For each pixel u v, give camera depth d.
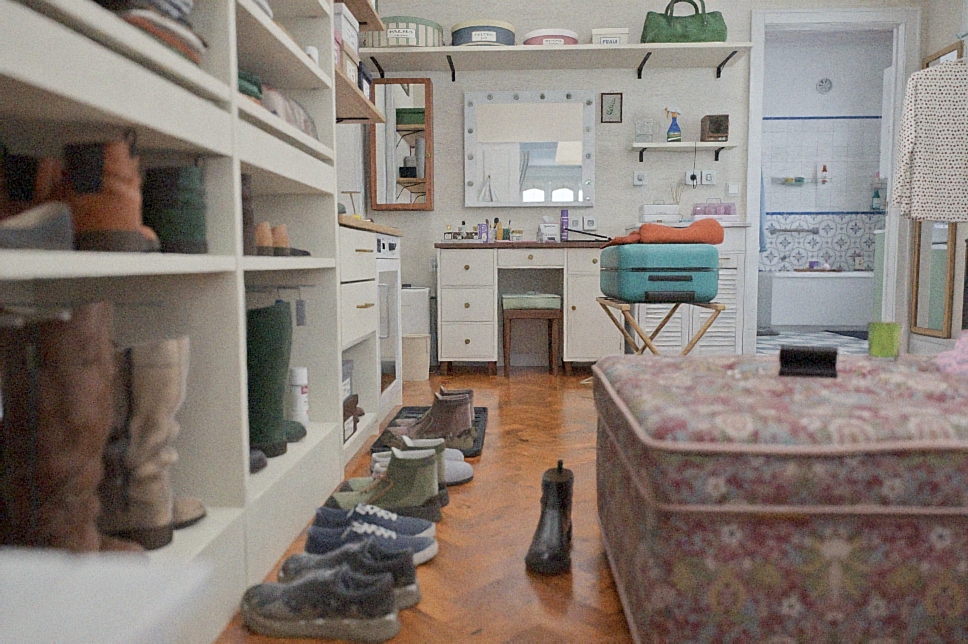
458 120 4.441
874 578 0.971
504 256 4.049
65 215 0.866
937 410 1.019
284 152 1.619
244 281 2.102
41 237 0.817
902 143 2.955
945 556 0.964
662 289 2.658
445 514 1.868
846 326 6.645
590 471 2.246
